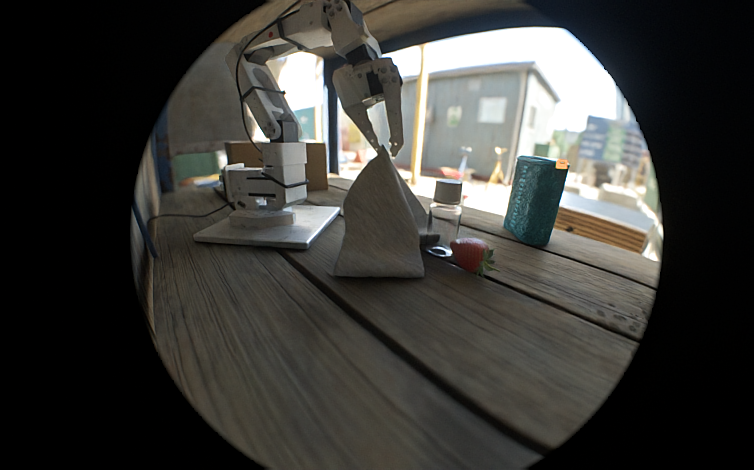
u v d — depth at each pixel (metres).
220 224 0.310
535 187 0.307
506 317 0.184
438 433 0.102
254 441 0.089
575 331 0.168
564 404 0.112
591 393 0.116
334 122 0.814
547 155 5.370
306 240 0.278
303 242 0.273
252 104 0.263
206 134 0.629
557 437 0.094
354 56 0.221
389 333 0.163
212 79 0.586
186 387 0.104
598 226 0.666
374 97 0.234
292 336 0.154
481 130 5.056
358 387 0.123
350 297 0.198
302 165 0.319
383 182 0.246
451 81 5.217
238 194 0.320
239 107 0.673
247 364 0.129
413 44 0.519
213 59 0.562
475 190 4.088
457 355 0.148
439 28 0.464
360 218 0.251
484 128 4.998
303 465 0.083
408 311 0.186
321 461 0.086
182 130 0.576
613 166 5.795
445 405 0.116
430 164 6.199
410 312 0.185
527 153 5.201
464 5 0.368
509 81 4.374
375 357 0.143
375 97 0.235
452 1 0.359
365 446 0.095
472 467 0.086
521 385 0.127
